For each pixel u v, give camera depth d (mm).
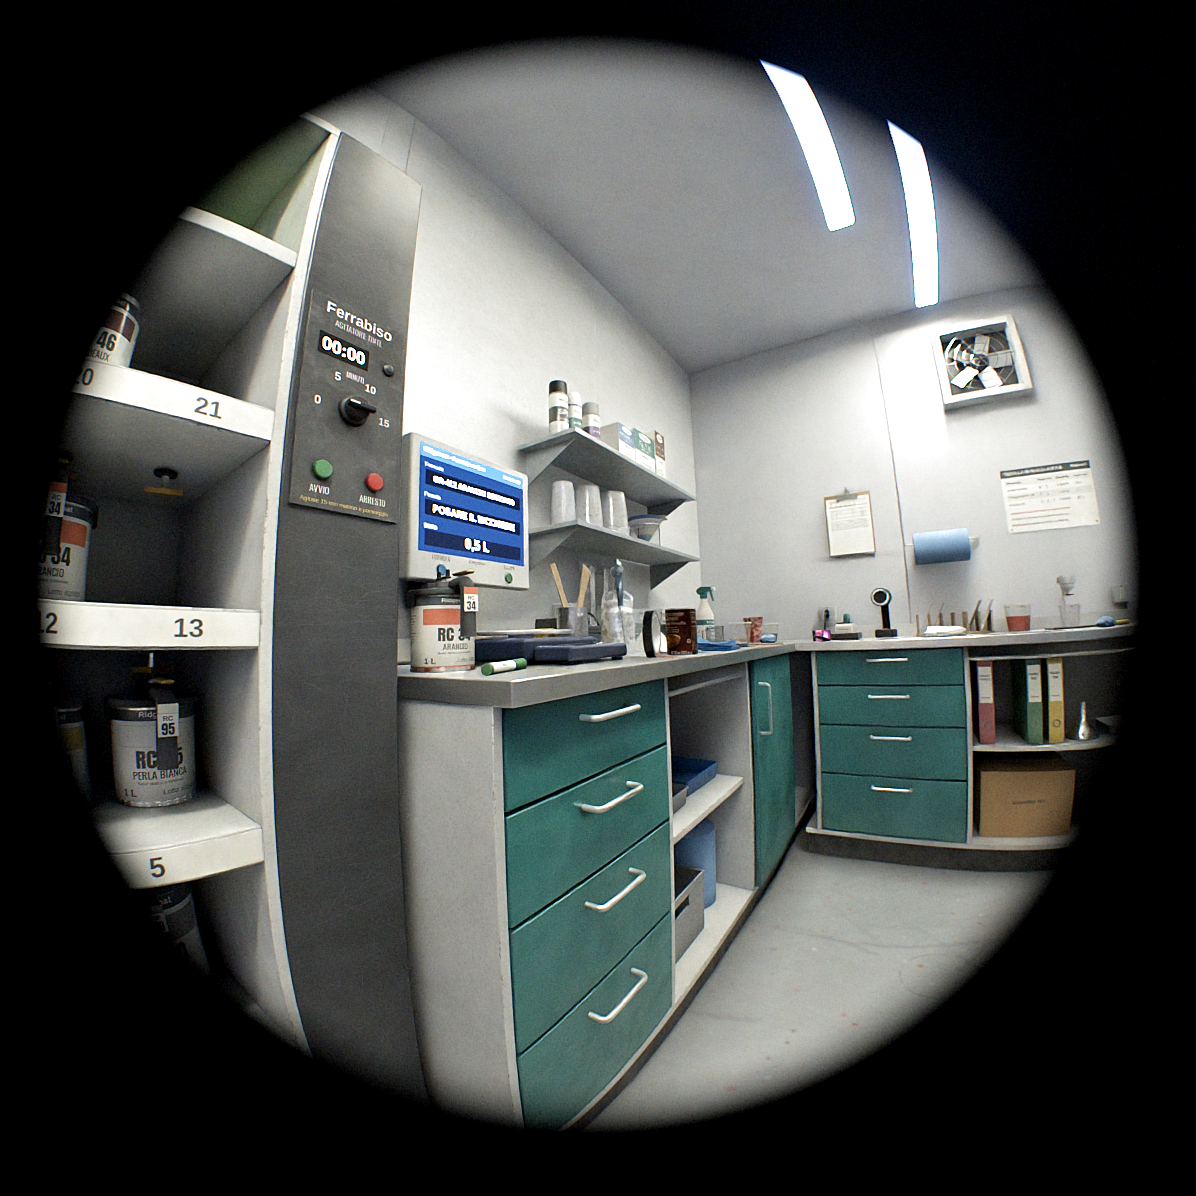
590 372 2020
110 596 676
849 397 2448
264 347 598
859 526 2364
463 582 757
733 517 2775
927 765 1673
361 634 619
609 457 1657
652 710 965
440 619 776
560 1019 656
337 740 577
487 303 1523
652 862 915
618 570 1271
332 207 608
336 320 611
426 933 661
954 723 1636
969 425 2113
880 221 1719
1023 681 1594
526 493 1346
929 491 2207
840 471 2456
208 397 482
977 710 1675
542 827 665
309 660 559
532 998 609
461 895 623
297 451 561
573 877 711
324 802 553
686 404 2928
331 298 605
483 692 617
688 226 1819
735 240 1888
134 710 510
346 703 592
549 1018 631
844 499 2407
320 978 508
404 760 711
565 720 730
